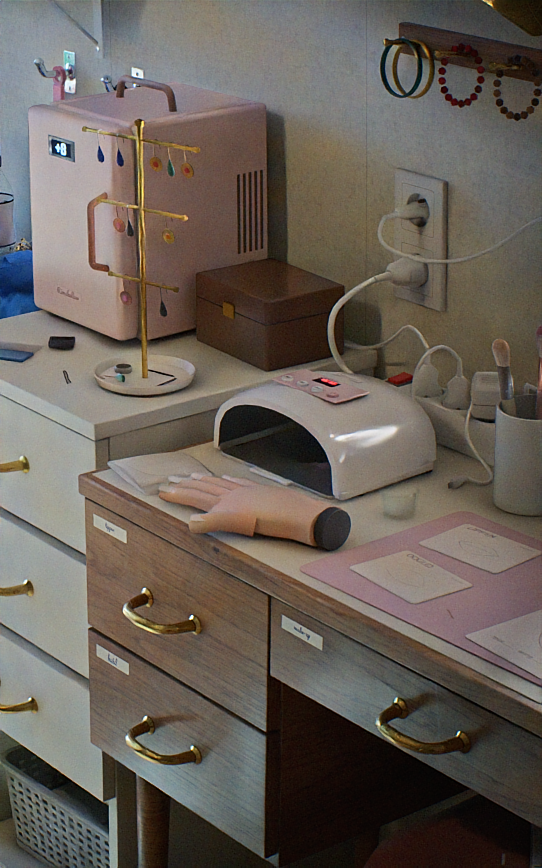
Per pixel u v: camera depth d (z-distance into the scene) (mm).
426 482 2345
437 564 2136
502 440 2241
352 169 2642
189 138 2658
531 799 1869
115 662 2427
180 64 2902
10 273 2876
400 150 2560
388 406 2359
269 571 2148
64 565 2564
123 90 2769
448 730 1952
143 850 2542
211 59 2842
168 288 2507
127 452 2483
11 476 2632
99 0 3009
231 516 2214
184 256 2695
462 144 2467
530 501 2235
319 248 2725
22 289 2892
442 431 2441
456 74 2453
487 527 2216
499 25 2378
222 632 2237
